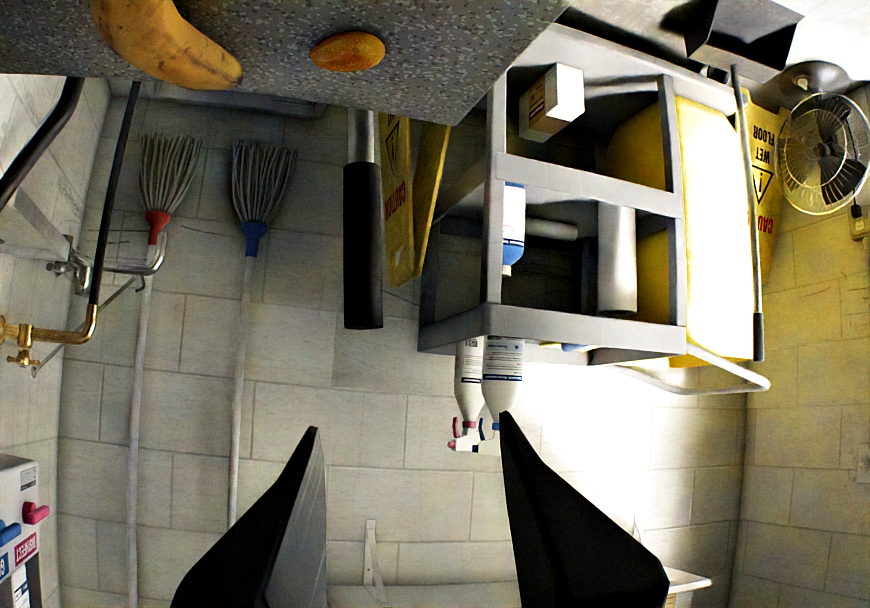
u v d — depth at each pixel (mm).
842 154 1599
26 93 918
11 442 1048
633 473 1926
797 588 1697
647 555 120
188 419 1548
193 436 1545
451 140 1886
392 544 1664
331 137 1771
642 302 1672
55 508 1383
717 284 1563
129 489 1424
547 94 1622
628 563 118
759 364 2083
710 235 1580
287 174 1636
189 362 1569
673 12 1513
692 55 1534
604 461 1898
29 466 776
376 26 278
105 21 210
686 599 1681
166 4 222
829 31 1414
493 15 264
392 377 1731
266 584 121
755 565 1915
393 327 1752
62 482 1412
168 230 1595
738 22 1487
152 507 1482
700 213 1580
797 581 1706
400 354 1747
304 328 1676
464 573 1713
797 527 1769
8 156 898
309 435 178
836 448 1677
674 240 1487
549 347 1792
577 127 1961
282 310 1664
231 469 1513
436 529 1708
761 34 1516
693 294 1531
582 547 125
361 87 339
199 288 1603
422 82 330
